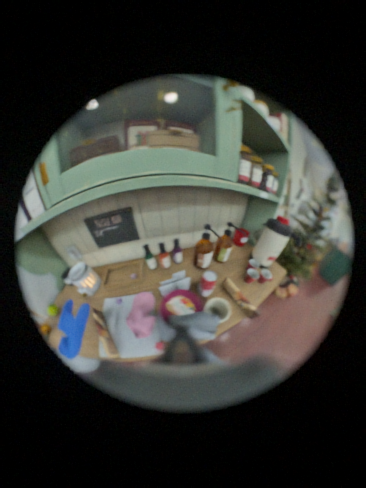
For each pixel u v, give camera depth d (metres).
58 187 0.059
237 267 0.419
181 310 0.182
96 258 0.374
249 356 0.385
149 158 0.110
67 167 0.077
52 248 0.204
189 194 0.376
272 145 0.175
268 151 0.236
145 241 0.438
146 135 0.157
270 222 0.303
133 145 0.164
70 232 0.243
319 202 0.360
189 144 0.141
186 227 0.476
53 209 0.070
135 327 0.199
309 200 0.823
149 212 0.364
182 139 0.130
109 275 0.356
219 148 0.127
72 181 0.071
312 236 0.556
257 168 0.204
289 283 0.924
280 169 0.237
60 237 0.220
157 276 0.385
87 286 0.239
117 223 0.327
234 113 0.071
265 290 0.290
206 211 0.459
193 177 0.155
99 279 0.316
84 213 0.243
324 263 0.765
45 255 0.155
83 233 0.280
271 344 0.398
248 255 0.490
